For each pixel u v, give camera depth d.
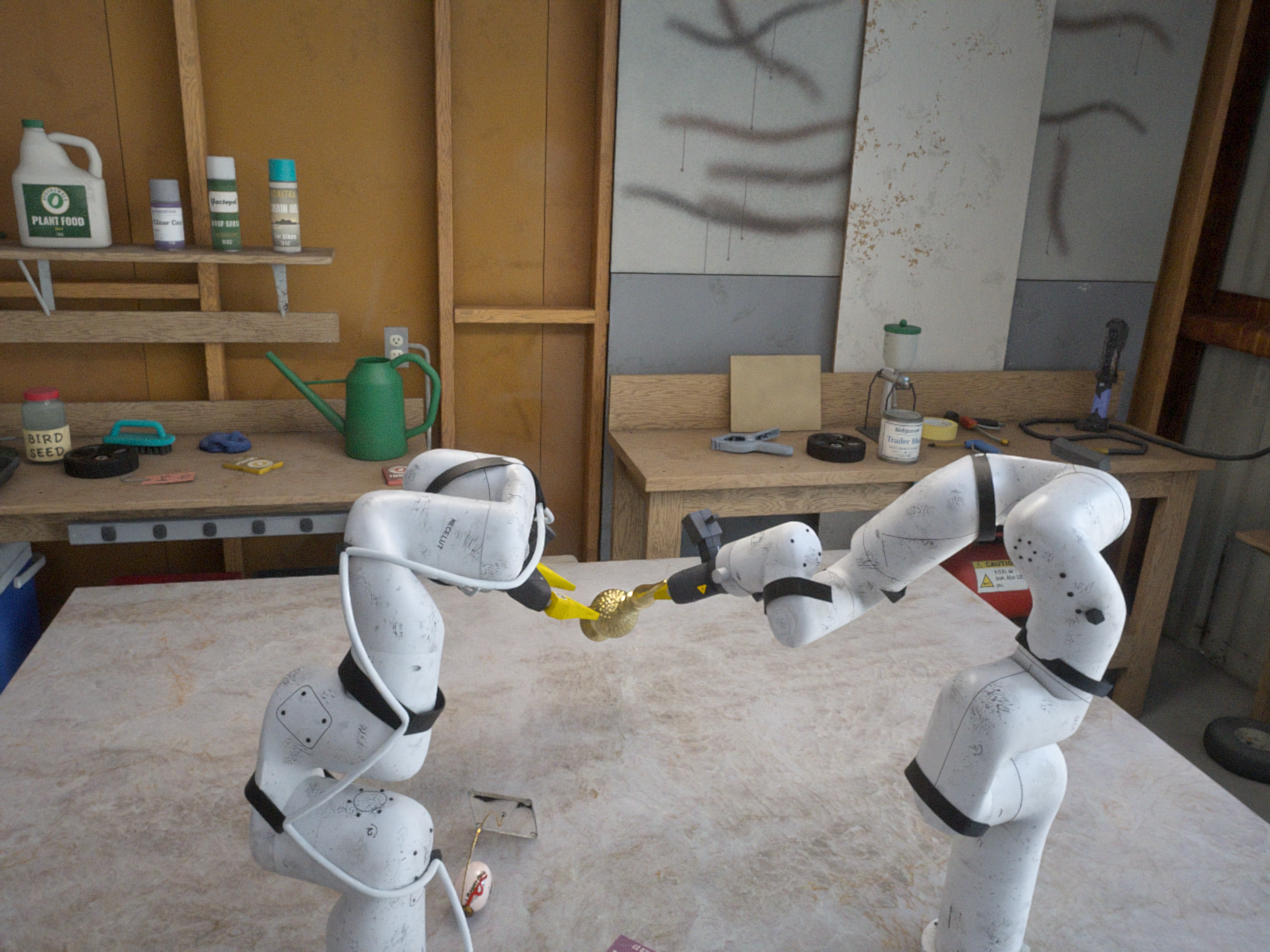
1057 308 3.171
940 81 2.809
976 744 0.979
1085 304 3.191
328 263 2.389
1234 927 1.250
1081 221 3.090
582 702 1.684
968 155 2.893
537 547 1.040
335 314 2.626
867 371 3.011
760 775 1.510
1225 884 1.326
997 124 2.888
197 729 1.556
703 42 2.641
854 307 2.940
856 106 2.785
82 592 1.990
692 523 1.351
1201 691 3.294
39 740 1.509
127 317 2.506
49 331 2.472
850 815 1.428
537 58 2.648
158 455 2.453
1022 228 3.003
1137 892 1.303
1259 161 3.225
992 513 1.021
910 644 1.943
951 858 1.138
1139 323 3.265
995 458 1.090
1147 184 3.105
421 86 2.601
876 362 3.009
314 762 0.917
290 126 2.556
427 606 0.916
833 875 1.307
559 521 3.095
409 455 2.548
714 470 2.483
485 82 2.636
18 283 2.443
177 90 2.469
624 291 2.807
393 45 2.554
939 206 2.916
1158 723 3.089
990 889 1.093
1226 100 3.094
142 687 1.664
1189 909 1.277
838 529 3.143
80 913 1.183
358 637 0.856
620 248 2.764
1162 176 3.109
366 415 2.453
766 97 2.729
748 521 3.144
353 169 2.625
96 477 2.267
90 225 2.297
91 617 1.891
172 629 1.861
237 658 1.770
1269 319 3.204
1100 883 1.316
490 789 1.446
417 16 2.546
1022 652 1.012
